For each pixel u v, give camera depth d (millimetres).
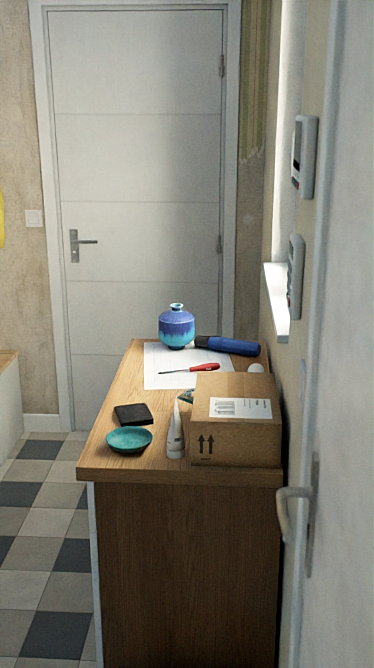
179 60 2862
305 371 1223
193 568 1640
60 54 2887
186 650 1727
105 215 3108
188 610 1684
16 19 2852
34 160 3045
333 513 908
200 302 3219
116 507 1596
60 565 2489
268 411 1579
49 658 2077
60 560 2516
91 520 1615
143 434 1687
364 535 706
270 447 1538
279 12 2225
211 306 3222
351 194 822
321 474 1028
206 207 3064
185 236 3116
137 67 2883
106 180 3054
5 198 3113
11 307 3294
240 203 3046
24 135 3011
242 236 3097
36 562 2506
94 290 3236
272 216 2345
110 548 1637
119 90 2919
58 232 3151
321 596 1006
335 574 884
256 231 3085
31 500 2897
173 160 3003
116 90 2920
